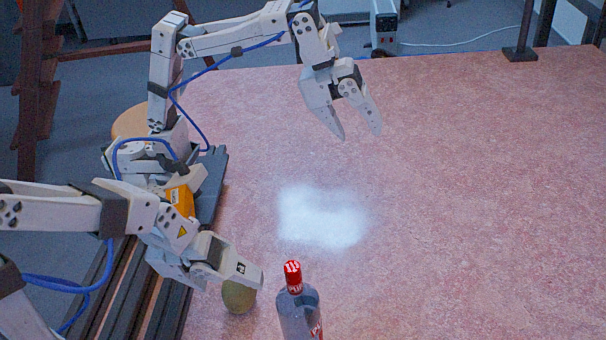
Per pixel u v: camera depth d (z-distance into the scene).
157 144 0.585
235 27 0.490
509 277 0.531
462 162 0.711
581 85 0.866
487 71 0.945
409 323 0.496
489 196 0.644
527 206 0.621
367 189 0.681
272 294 0.544
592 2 1.222
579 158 0.692
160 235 0.408
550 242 0.567
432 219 0.619
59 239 1.711
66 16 3.339
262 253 0.598
